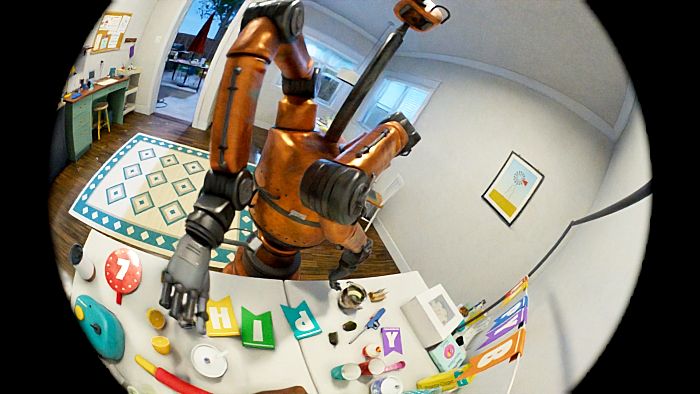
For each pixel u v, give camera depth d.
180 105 2.449
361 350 0.519
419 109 2.607
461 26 1.236
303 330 0.495
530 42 0.651
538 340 0.222
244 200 0.260
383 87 3.716
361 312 0.692
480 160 1.725
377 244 2.519
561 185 0.873
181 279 0.122
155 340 0.145
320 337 0.509
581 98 0.511
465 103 1.960
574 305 0.172
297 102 0.509
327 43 3.017
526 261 1.047
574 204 0.719
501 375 0.212
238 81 0.184
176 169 1.457
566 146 0.825
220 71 1.937
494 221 1.462
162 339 0.168
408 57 3.059
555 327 0.191
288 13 0.173
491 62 1.481
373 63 0.494
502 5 0.530
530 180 1.182
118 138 0.918
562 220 0.815
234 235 1.423
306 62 0.386
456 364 0.503
